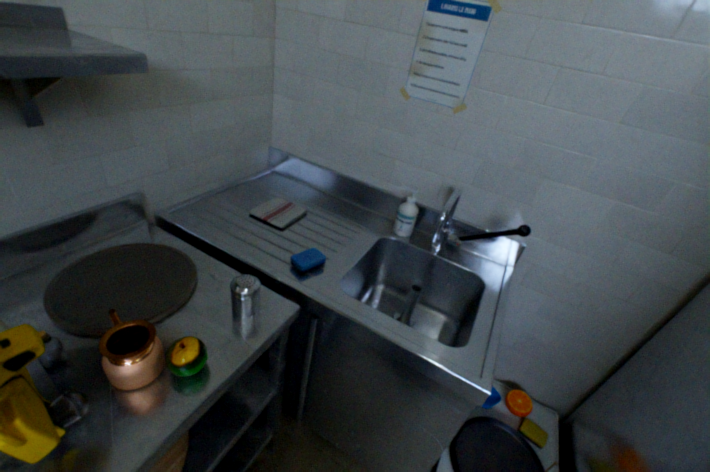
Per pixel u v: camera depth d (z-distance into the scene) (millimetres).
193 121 1122
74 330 715
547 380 1378
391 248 1282
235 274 953
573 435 1264
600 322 1171
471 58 1008
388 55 1120
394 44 1096
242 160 1407
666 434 853
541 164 1044
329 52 1213
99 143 895
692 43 785
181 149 1125
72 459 538
